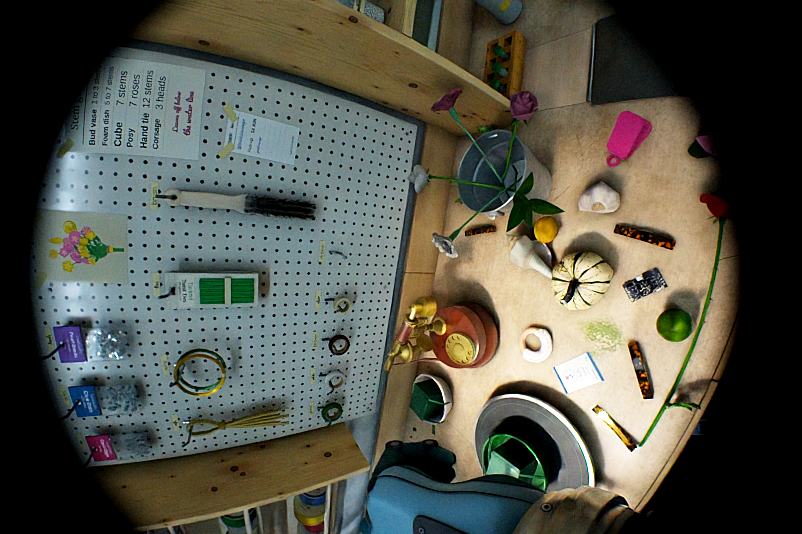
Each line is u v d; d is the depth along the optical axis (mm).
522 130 564
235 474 556
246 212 488
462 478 706
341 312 616
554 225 487
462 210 733
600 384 427
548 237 491
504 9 518
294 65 445
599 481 404
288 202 492
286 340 621
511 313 601
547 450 466
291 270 585
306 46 381
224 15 298
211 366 542
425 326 649
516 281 591
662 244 342
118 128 353
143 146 383
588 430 437
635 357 372
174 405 515
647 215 367
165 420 510
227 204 465
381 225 674
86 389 392
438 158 723
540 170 469
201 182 450
